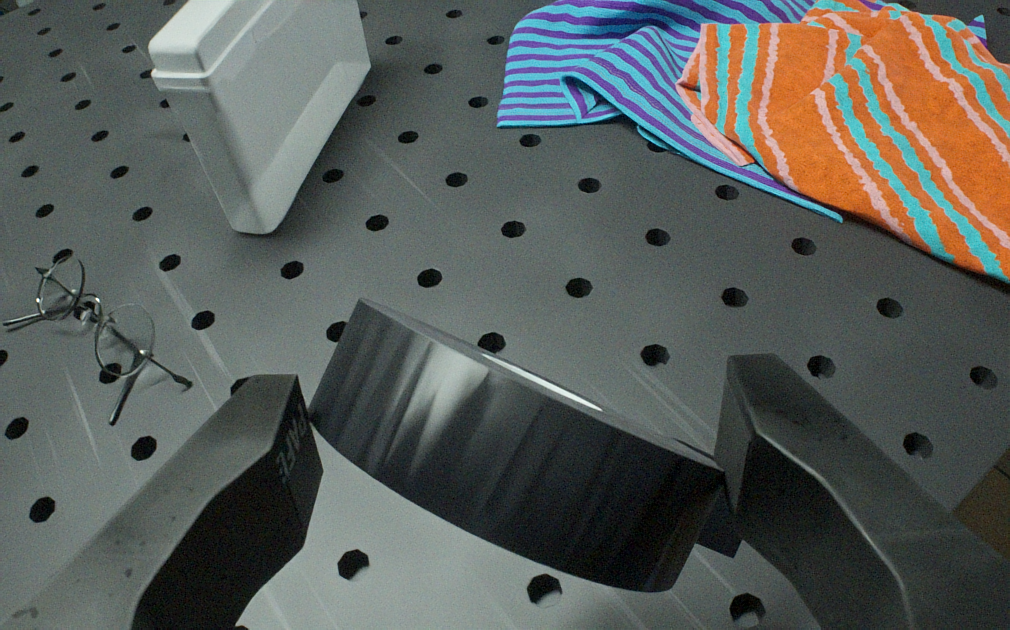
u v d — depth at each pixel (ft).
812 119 1.266
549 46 1.564
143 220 1.365
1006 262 1.057
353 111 1.520
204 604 0.371
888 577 0.311
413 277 1.210
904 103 1.256
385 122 1.485
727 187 1.292
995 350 1.022
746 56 1.396
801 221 1.218
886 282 1.120
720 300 1.127
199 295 1.227
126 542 0.348
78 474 1.022
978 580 0.298
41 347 1.184
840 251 1.169
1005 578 0.297
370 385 0.426
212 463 0.393
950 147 1.193
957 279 1.111
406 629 0.854
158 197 1.405
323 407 0.456
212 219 1.347
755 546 0.421
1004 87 1.231
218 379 1.112
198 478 0.384
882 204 1.151
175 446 1.041
